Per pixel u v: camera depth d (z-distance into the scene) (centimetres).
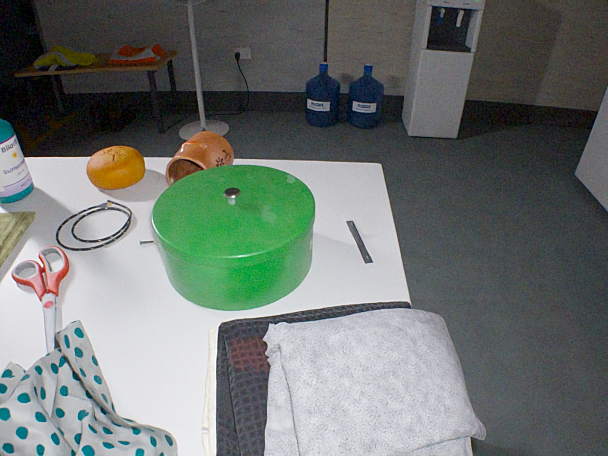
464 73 229.1
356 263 54.3
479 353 127.8
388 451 30.1
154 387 39.2
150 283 50.8
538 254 167.2
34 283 48.6
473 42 218.1
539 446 101.9
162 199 50.4
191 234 44.7
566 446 101.2
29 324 44.8
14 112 265.7
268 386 34.7
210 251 42.6
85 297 48.6
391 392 33.0
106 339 43.7
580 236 177.3
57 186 69.6
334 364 34.0
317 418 30.7
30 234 58.5
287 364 33.6
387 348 35.8
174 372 40.7
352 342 35.8
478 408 112.3
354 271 53.1
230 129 264.4
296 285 50.0
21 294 48.6
